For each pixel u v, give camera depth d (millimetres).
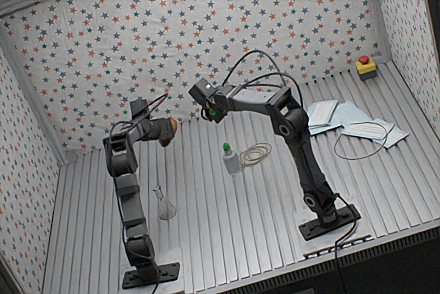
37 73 3165
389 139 2790
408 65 2878
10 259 2523
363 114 2971
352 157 2781
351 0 3113
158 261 2632
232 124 3202
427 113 2791
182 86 3252
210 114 2546
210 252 2603
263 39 3172
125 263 2676
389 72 3181
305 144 2366
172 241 2711
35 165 3050
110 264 2732
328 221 2479
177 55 3177
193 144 3171
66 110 3265
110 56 3154
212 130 3212
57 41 3100
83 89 3221
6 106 2921
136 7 3055
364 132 2871
